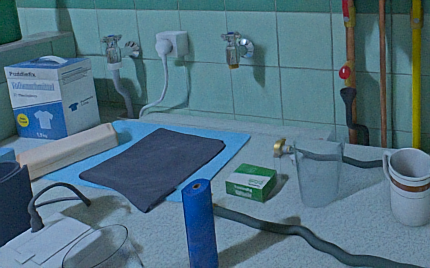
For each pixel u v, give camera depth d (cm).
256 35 80.9
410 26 68.8
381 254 46.2
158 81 90.7
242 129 81.7
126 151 71.7
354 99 74.1
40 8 97.4
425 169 55.6
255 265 45.0
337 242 48.4
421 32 71.0
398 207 51.2
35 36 89.9
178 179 62.4
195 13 84.3
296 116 81.8
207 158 68.5
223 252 47.2
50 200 57.8
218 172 65.2
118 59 85.2
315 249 47.3
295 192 59.0
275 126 82.7
